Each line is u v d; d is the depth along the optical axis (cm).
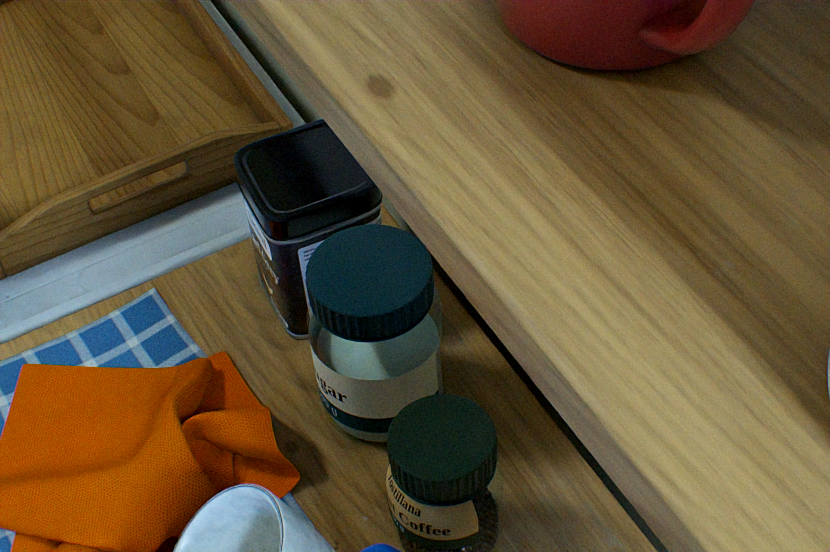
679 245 36.8
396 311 77.0
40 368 91.4
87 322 94.6
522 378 94.9
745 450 32.0
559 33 41.2
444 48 43.4
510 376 88.9
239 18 125.8
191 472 79.8
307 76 44.1
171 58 116.9
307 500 83.2
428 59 43.1
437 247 39.1
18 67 117.7
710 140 39.6
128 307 95.0
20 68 117.6
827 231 36.8
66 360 91.9
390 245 80.4
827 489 31.0
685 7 40.4
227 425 82.6
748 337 34.4
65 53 118.6
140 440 84.2
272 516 66.4
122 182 100.8
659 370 33.9
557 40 41.5
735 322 34.8
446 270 39.2
